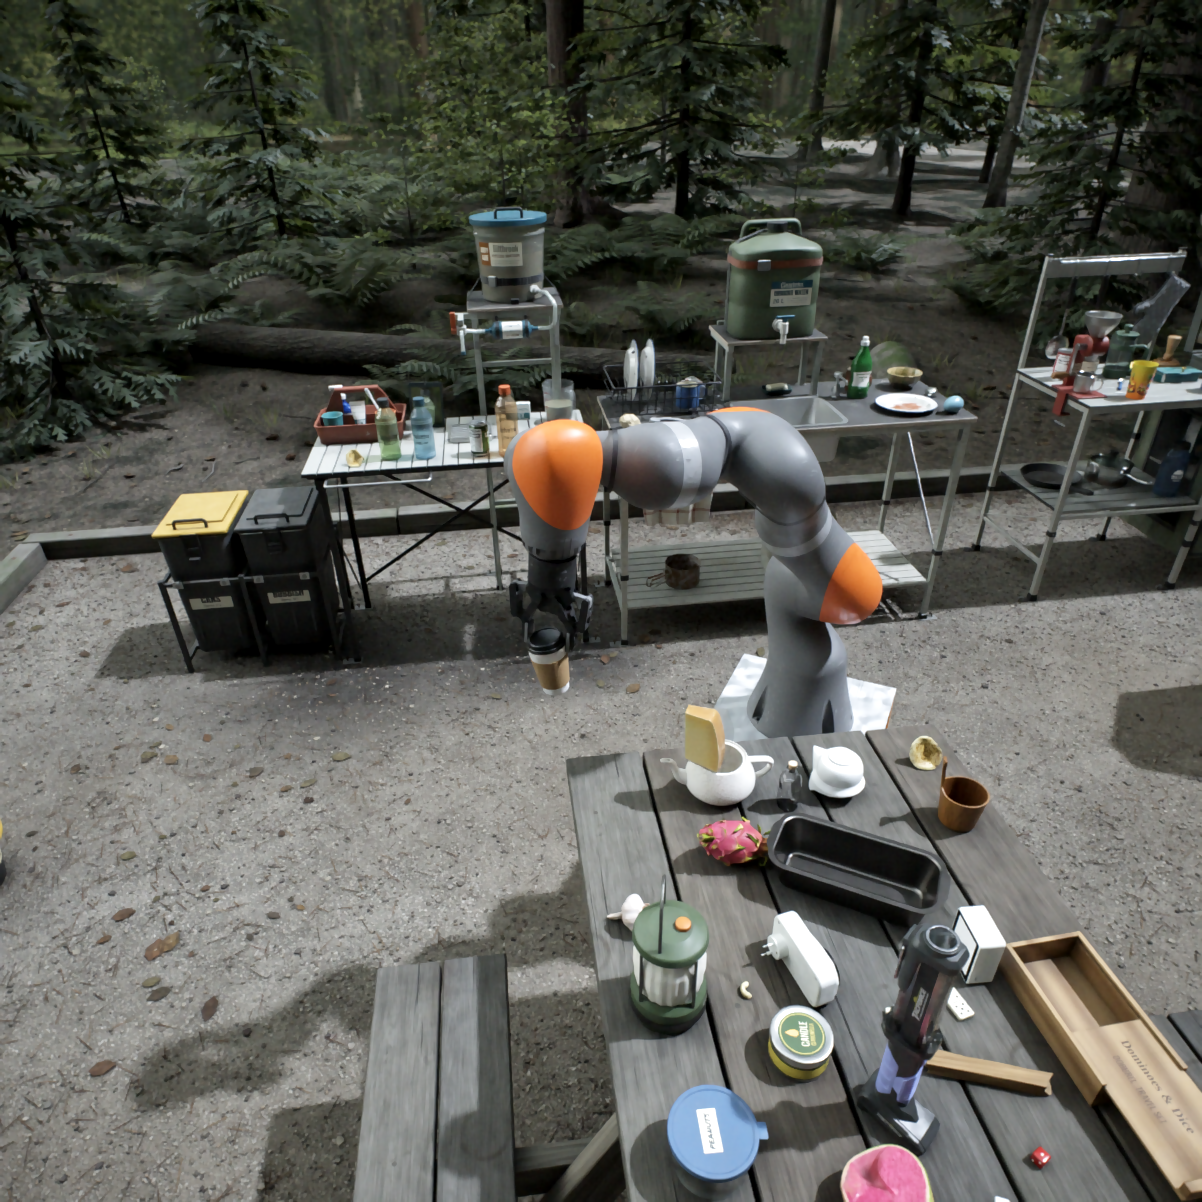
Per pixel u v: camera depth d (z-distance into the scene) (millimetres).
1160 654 3198
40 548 4018
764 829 1487
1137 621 3395
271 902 2310
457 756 2802
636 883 1393
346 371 6381
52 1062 1939
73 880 2393
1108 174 5740
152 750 2865
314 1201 1678
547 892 2316
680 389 3033
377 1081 1437
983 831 1471
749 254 2927
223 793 2679
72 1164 1751
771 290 2988
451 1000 1562
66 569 4000
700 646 3319
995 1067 1098
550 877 2360
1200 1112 1019
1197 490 3430
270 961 2152
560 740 2858
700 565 3516
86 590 3822
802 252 2930
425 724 2948
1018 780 2642
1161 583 3644
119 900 2329
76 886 2374
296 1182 1711
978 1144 1038
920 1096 1089
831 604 1655
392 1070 1453
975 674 3119
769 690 1866
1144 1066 1068
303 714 3011
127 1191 1705
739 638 3360
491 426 3108
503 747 2835
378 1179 1307
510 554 4010
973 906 1343
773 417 1392
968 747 2778
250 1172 1729
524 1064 1904
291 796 2660
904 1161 976
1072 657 3195
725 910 1343
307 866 2416
